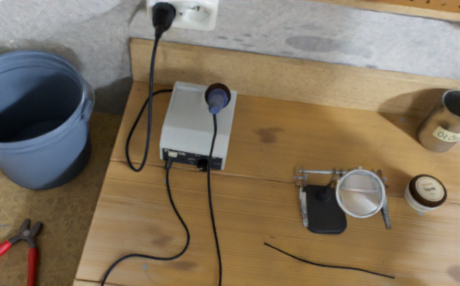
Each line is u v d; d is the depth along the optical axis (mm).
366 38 731
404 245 688
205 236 667
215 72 804
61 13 750
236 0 692
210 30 750
